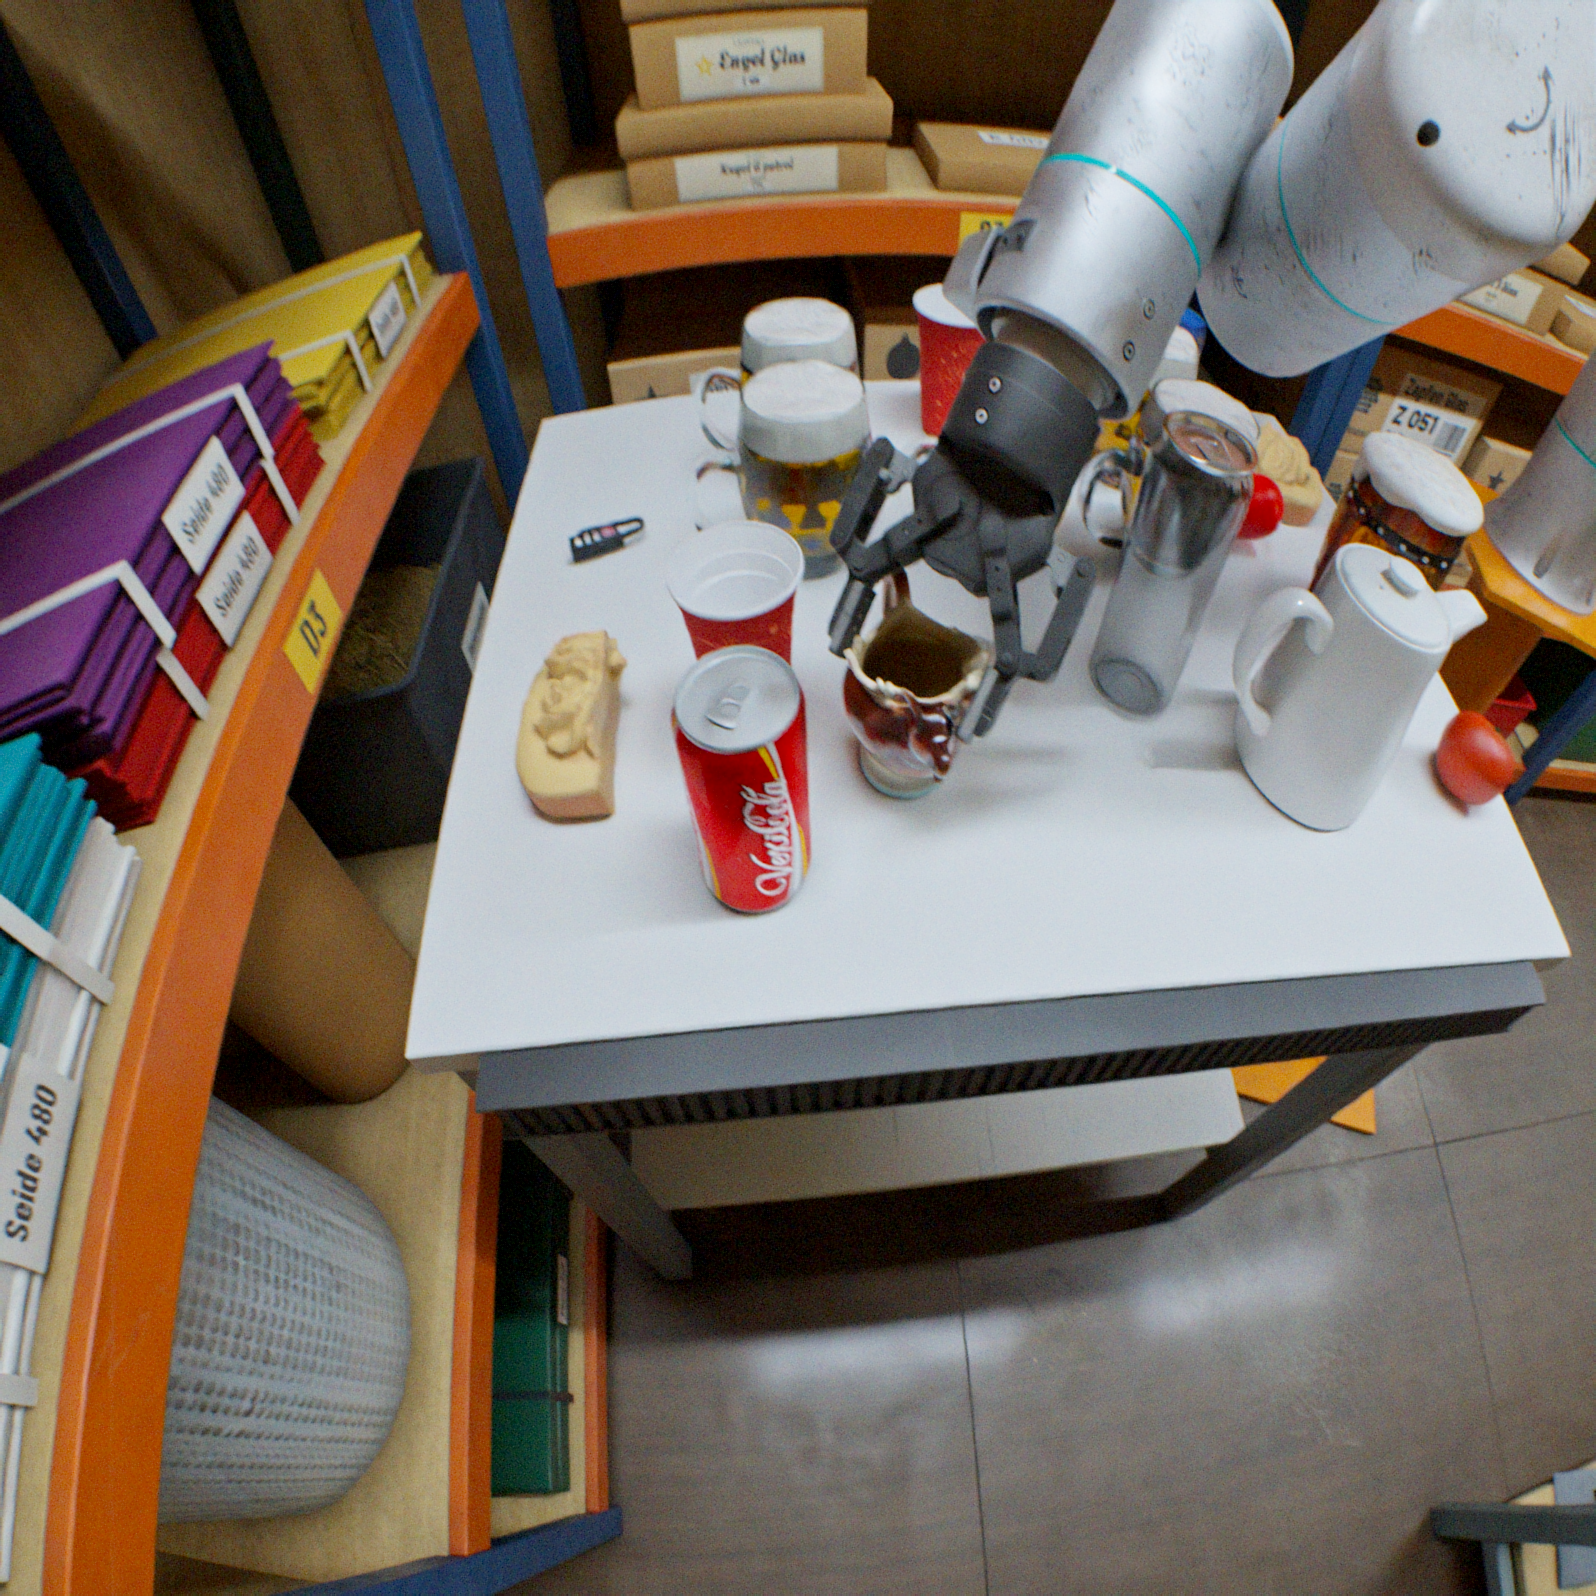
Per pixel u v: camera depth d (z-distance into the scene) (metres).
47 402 0.452
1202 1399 1.008
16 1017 0.222
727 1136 0.932
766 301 0.821
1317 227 0.205
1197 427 0.354
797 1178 0.912
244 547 0.360
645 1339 1.062
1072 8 0.652
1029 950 0.422
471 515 0.714
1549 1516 0.686
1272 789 0.452
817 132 0.557
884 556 0.368
